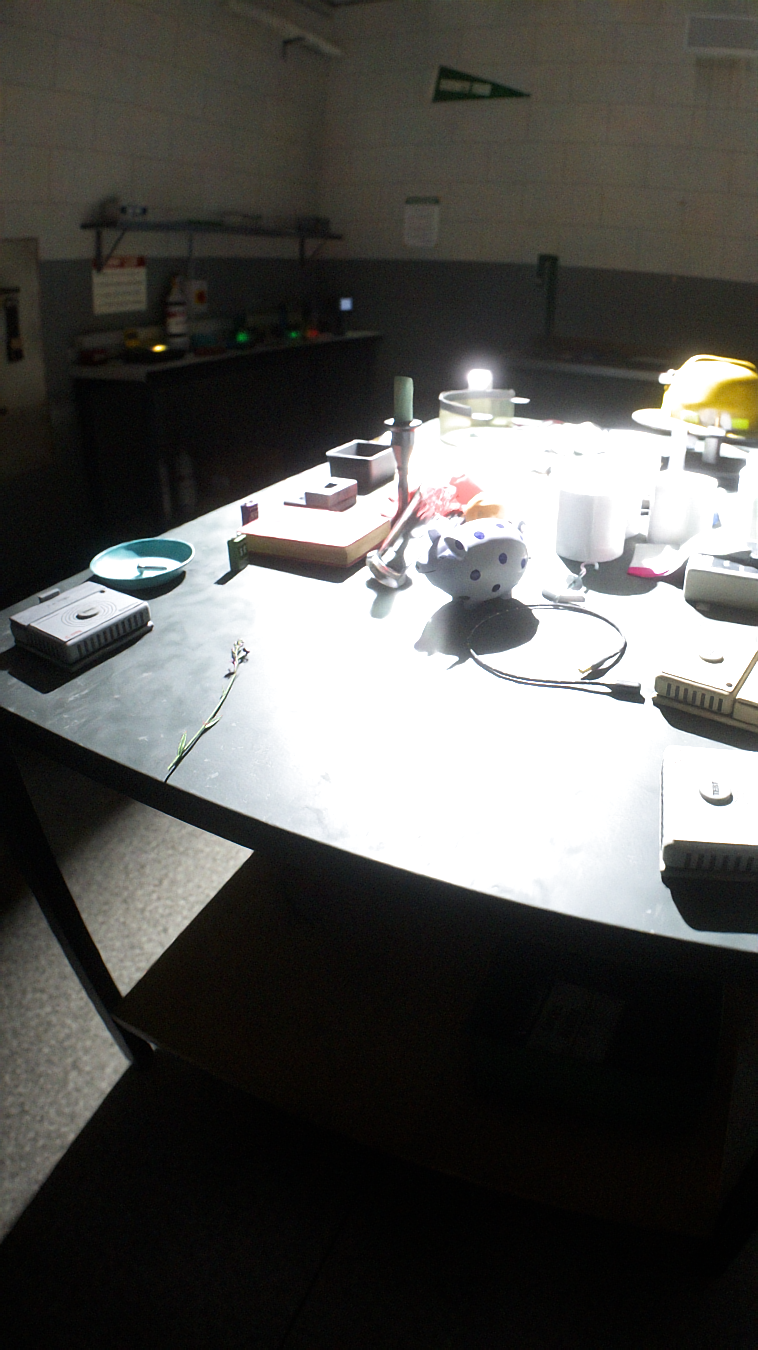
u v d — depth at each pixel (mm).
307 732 603
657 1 3091
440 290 3833
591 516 1023
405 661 740
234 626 764
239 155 3045
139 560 890
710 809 511
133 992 866
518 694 703
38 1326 463
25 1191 628
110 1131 772
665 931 439
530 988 1018
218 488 3105
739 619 908
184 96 2583
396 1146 738
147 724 573
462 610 866
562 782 581
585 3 3160
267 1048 840
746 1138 944
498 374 3921
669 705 701
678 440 1512
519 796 559
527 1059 777
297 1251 684
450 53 3378
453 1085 842
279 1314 590
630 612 903
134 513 2863
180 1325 535
